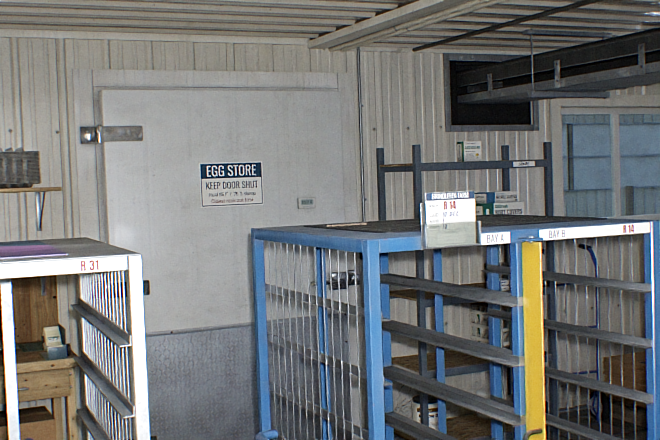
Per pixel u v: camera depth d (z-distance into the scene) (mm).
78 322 4896
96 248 1816
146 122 4883
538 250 1904
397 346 5692
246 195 5122
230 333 5108
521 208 5702
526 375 1963
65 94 4818
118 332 1739
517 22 4680
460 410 5898
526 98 5613
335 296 5366
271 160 5179
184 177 4977
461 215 1865
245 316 5143
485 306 5566
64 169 4830
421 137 5722
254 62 5260
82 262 1600
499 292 2042
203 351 5047
